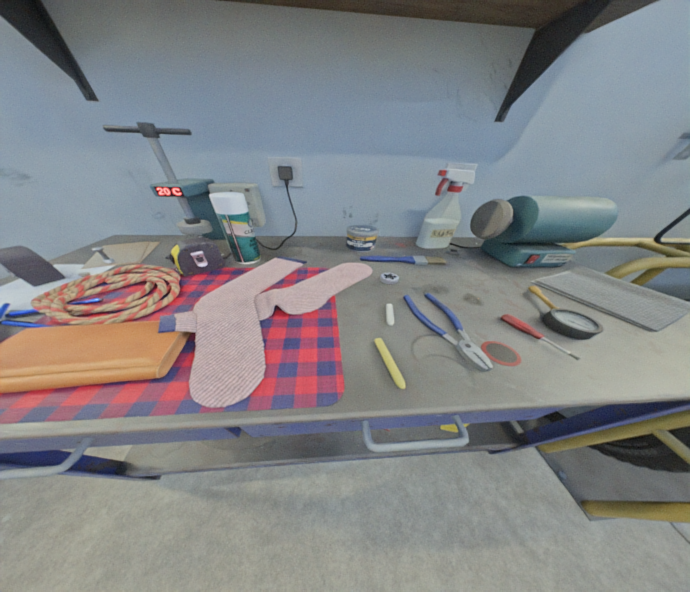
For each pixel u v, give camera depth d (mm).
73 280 403
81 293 357
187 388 237
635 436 638
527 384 256
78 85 433
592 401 240
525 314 373
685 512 489
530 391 248
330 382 248
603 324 356
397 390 244
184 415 214
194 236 658
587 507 673
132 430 202
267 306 353
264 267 483
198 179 516
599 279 480
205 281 432
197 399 223
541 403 236
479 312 374
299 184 592
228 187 509
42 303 322
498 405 233
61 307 314
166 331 271
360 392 240
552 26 398
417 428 738
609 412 502
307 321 338
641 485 737
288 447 678
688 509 487
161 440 280
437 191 528
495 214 470
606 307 391
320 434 712
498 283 465
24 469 222
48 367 229
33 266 379
